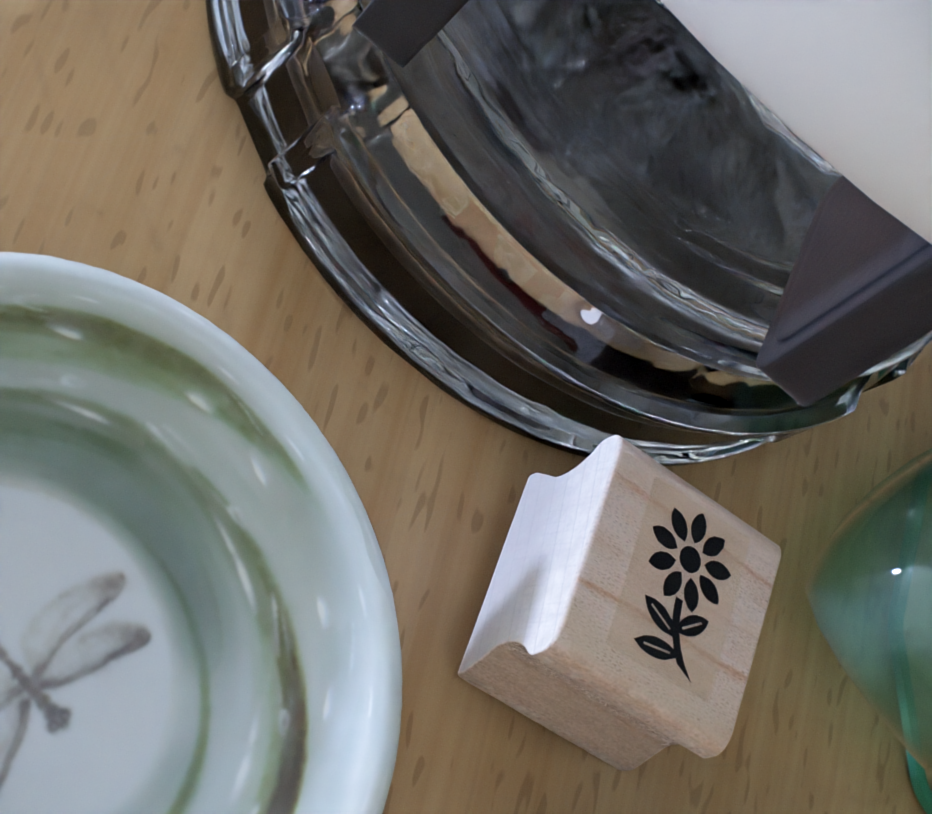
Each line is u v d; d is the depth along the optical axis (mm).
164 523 228
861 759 297
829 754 293
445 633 258
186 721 222
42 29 249
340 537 227
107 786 214
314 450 227
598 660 234
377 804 217
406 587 257
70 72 250
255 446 228
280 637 229
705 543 250
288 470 228
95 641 219
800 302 113
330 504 227
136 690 220
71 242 242
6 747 208
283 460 228
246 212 260
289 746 224
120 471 226
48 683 213
